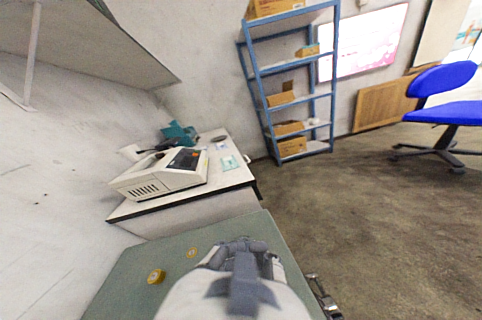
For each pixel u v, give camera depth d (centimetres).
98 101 58.3
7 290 21.9
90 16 32.2
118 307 26.5
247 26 88.5
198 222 46.7
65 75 49.3
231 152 65.5
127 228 42.4
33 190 29.4
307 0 108.8
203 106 140.9
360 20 118.9
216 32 110.7
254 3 85.6
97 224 37.4
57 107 41.7
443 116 86.7
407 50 142.4
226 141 88.3
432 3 119.5
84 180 39.4
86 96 53.7
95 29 36.3
